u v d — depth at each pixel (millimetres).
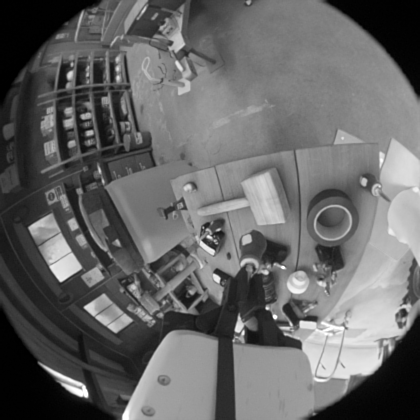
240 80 783
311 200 243
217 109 1039
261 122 877
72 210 1303
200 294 2830
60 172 1204
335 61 282
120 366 1189
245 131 993
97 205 748
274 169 255
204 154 1366
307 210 257
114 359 1248
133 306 1445
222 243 505
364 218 167
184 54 506
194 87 1044
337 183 193
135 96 1683
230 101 932
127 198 901
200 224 542
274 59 537
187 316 67
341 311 883
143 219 930
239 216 398
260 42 491
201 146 1343
